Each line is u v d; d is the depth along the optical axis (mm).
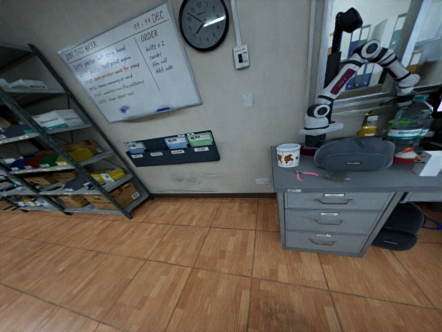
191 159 1421
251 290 857
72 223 1852
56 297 1028
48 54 1136
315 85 901
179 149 1374
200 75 1008
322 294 782
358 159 587
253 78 955
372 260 884
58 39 1054
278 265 955
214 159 1362
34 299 1043
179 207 1747
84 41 1012
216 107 1120
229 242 1180
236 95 1039
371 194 579
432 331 610
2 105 1269
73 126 1273
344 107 940
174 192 1917
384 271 824
